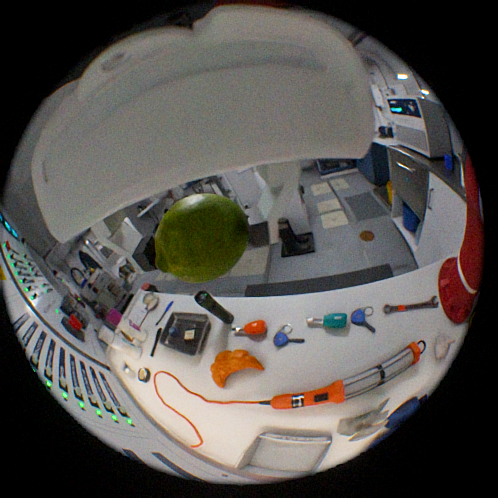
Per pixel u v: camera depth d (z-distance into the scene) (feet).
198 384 0.934
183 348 1.314
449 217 0.708
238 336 1.225
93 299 5.544
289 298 1.297
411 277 0.693
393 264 2.923
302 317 1.094
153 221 10.300
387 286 0.822
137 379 1.083
